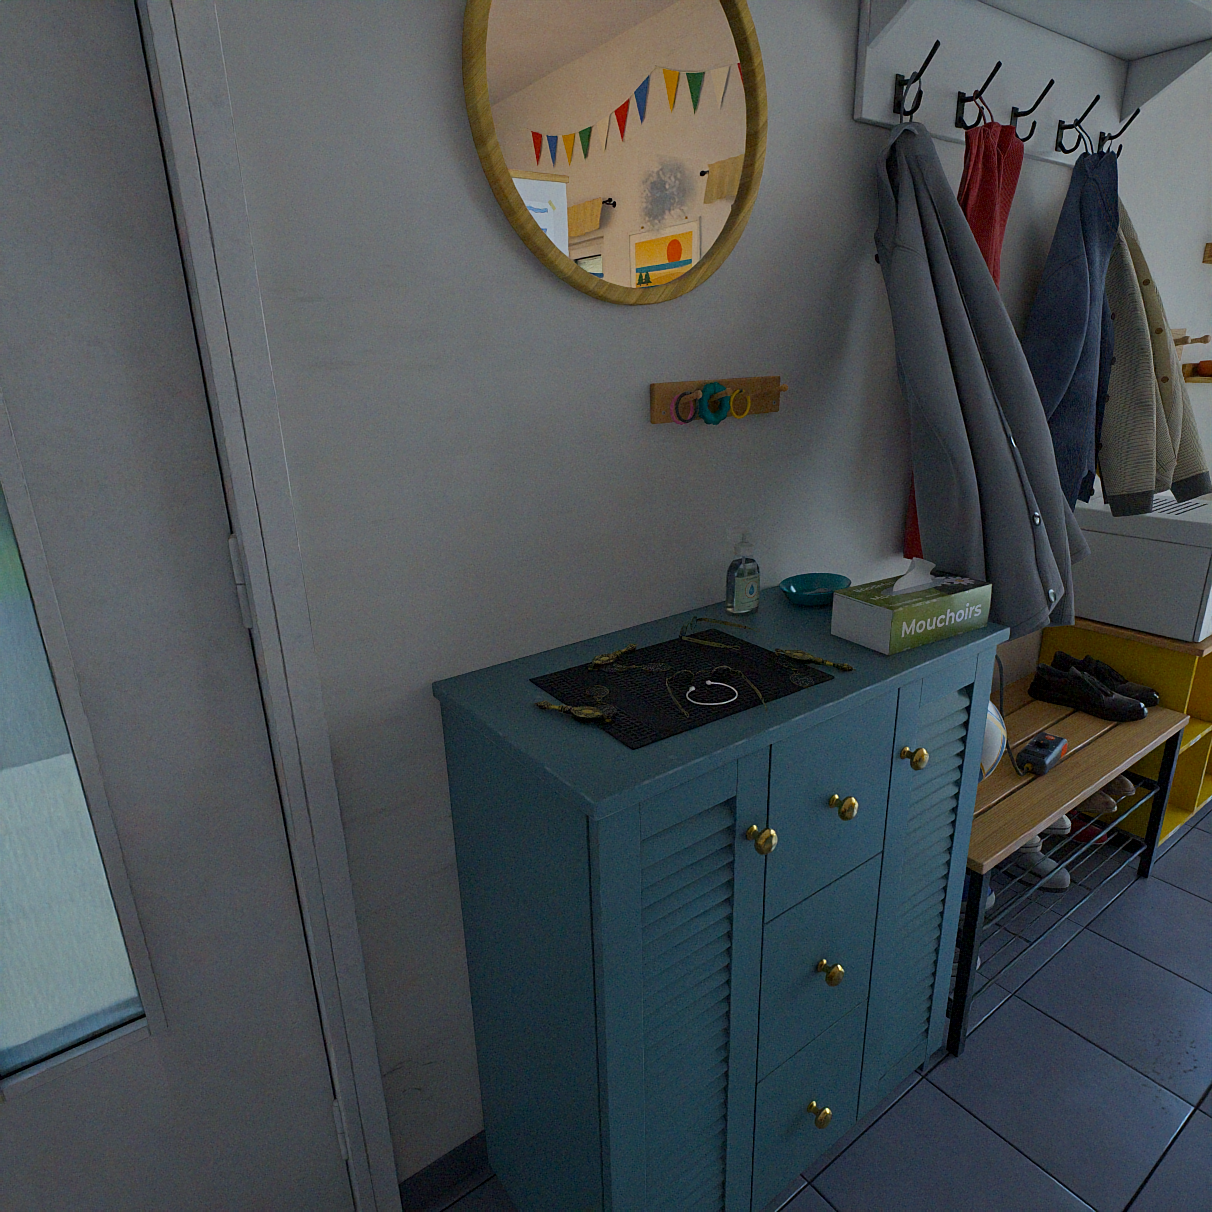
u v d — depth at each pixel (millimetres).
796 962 1089
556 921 923
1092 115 1672
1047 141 1597
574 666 1110
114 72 750
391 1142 1217
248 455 862
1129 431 1703
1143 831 2069
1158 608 1936
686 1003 964
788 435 1383
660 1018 941
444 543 1039
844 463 1494
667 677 1055
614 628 1251
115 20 741
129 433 827
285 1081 1127
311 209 851
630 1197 987
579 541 1169
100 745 881
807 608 1322
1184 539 1861
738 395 1256
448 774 1120
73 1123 963
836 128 1276
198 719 937
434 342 967
